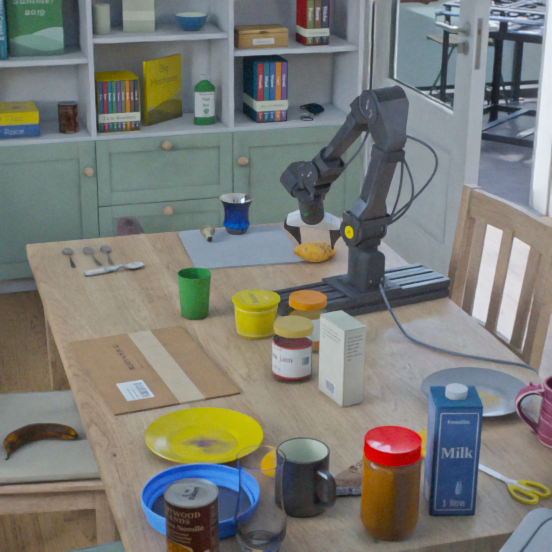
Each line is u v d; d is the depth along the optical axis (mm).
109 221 4699
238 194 3105
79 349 2418
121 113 4634
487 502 1901
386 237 5169
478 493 1926
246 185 4809
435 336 2503
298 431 2114
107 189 4652
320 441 1881
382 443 1765
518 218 2945
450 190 4506
